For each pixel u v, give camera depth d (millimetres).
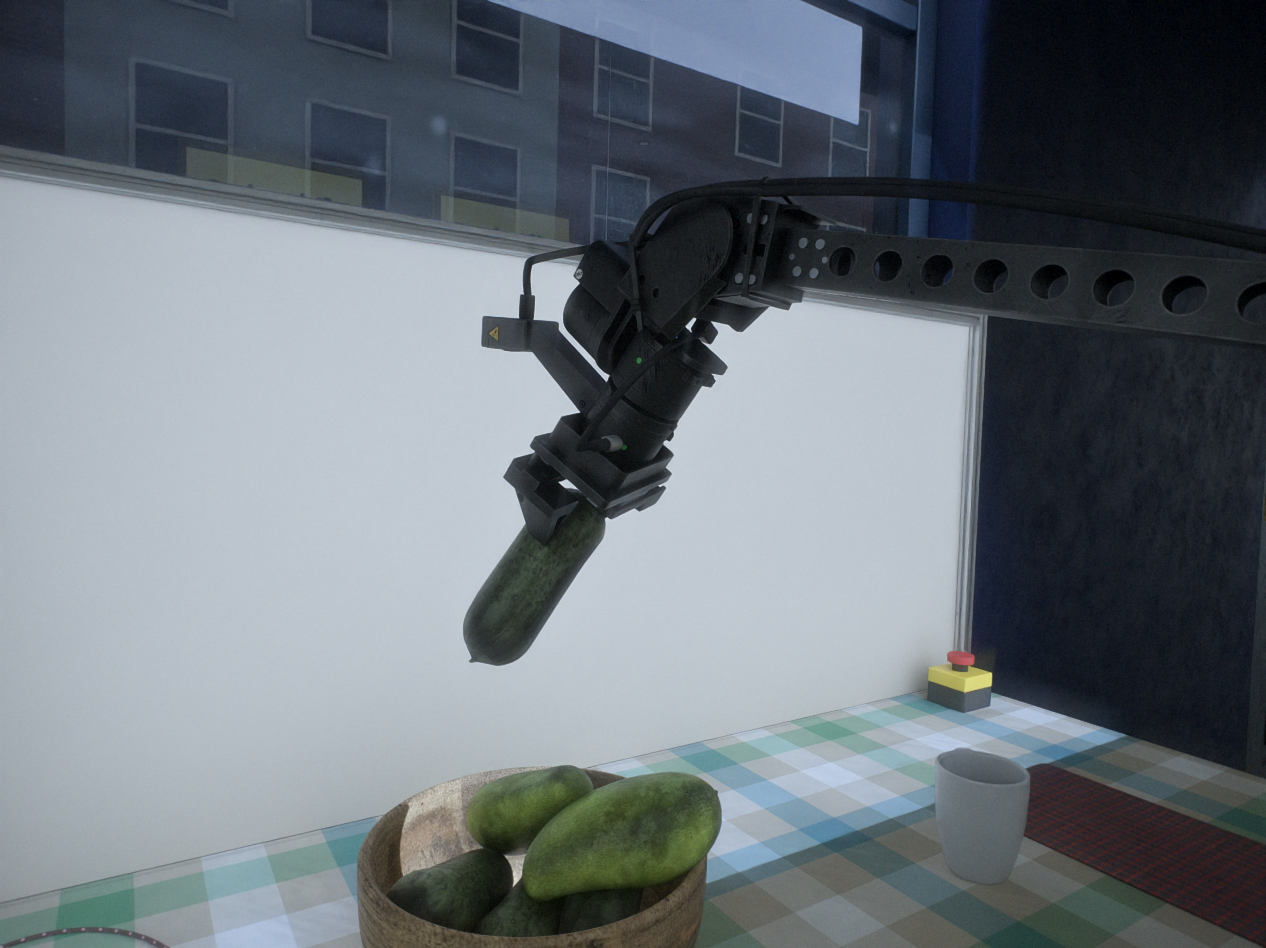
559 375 575
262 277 759
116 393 702
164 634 733
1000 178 1504
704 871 557
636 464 553
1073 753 1077
